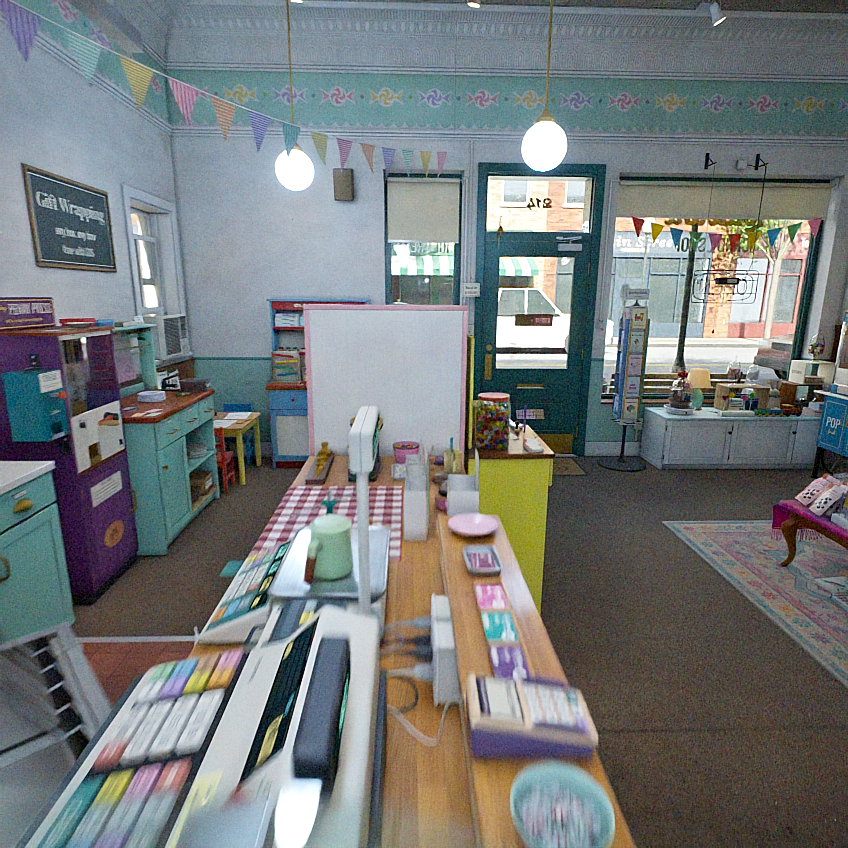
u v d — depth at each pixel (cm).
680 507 430.5
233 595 121.7
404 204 515.7
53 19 325.9
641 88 490.0
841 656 252.0
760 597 301.1
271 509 420.6
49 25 322.2
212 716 71.5
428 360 237.5
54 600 243.8
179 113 482.9
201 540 367.0
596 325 537.8
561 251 520.7
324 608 84.0
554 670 85.1
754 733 208.0
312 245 512.1
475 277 522.3
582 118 494.2
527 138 303.4
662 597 301.5
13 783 146.9
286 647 82.3
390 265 538.3
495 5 436.6
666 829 170.2
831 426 480.2
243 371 537.3
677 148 502.6
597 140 497.6
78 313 350.5
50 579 241.0
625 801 179.6
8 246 289.0
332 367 236.9
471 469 251.0
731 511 423.2
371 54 473.4
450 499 146.2
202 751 66.4
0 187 283.3
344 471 222.2
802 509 317.1
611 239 519.4
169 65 472.8
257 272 516.1
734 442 516.3
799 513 315.4
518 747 67.6
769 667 245.1
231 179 496.7
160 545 344.2
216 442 552.4
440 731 83.1
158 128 463.5
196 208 501.4
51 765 152.5
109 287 387.0
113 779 63.7
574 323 536.9
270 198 501.5
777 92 494.3
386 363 237.2
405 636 115.2
